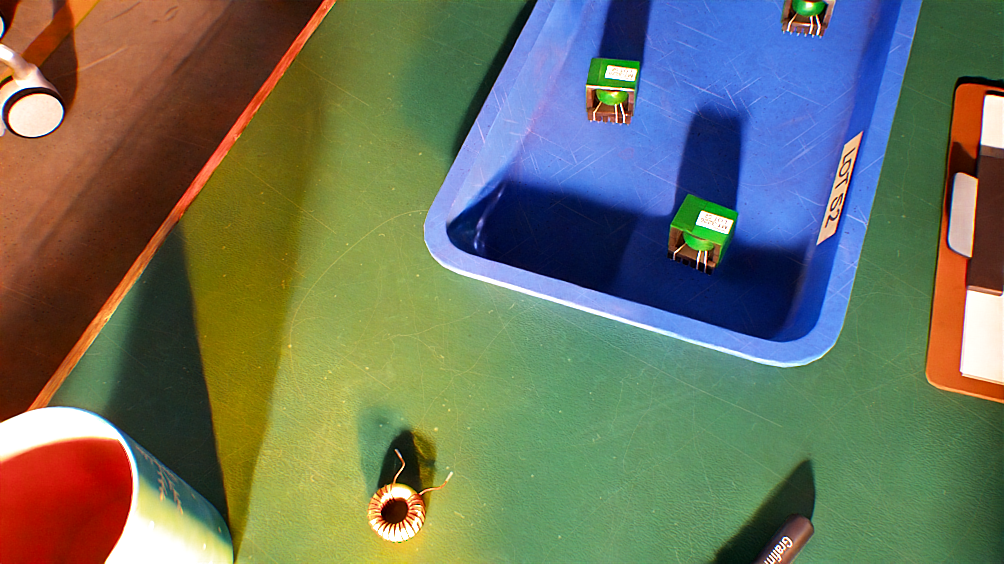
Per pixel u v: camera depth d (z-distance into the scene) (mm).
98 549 505
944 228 566
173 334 579
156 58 1773
